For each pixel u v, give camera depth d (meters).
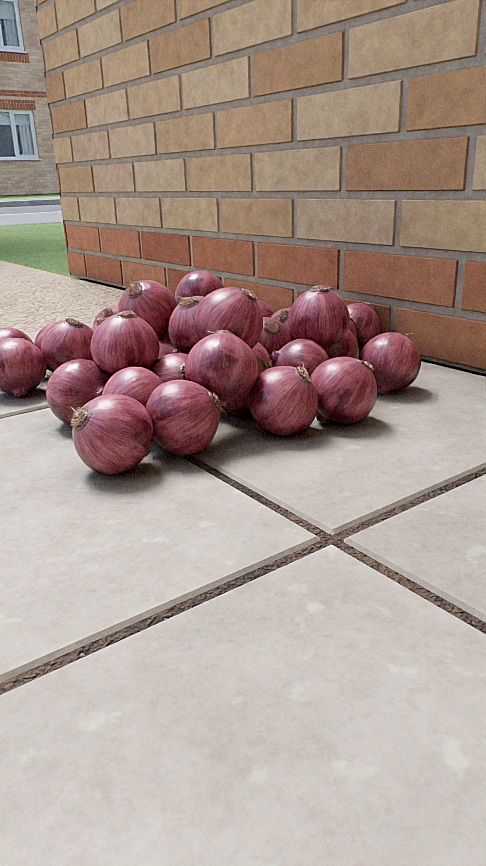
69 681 0.358
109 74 1.468
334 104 0.966
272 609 0.412
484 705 0.333
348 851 0.263
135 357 0.699
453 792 0.287
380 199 0.944
